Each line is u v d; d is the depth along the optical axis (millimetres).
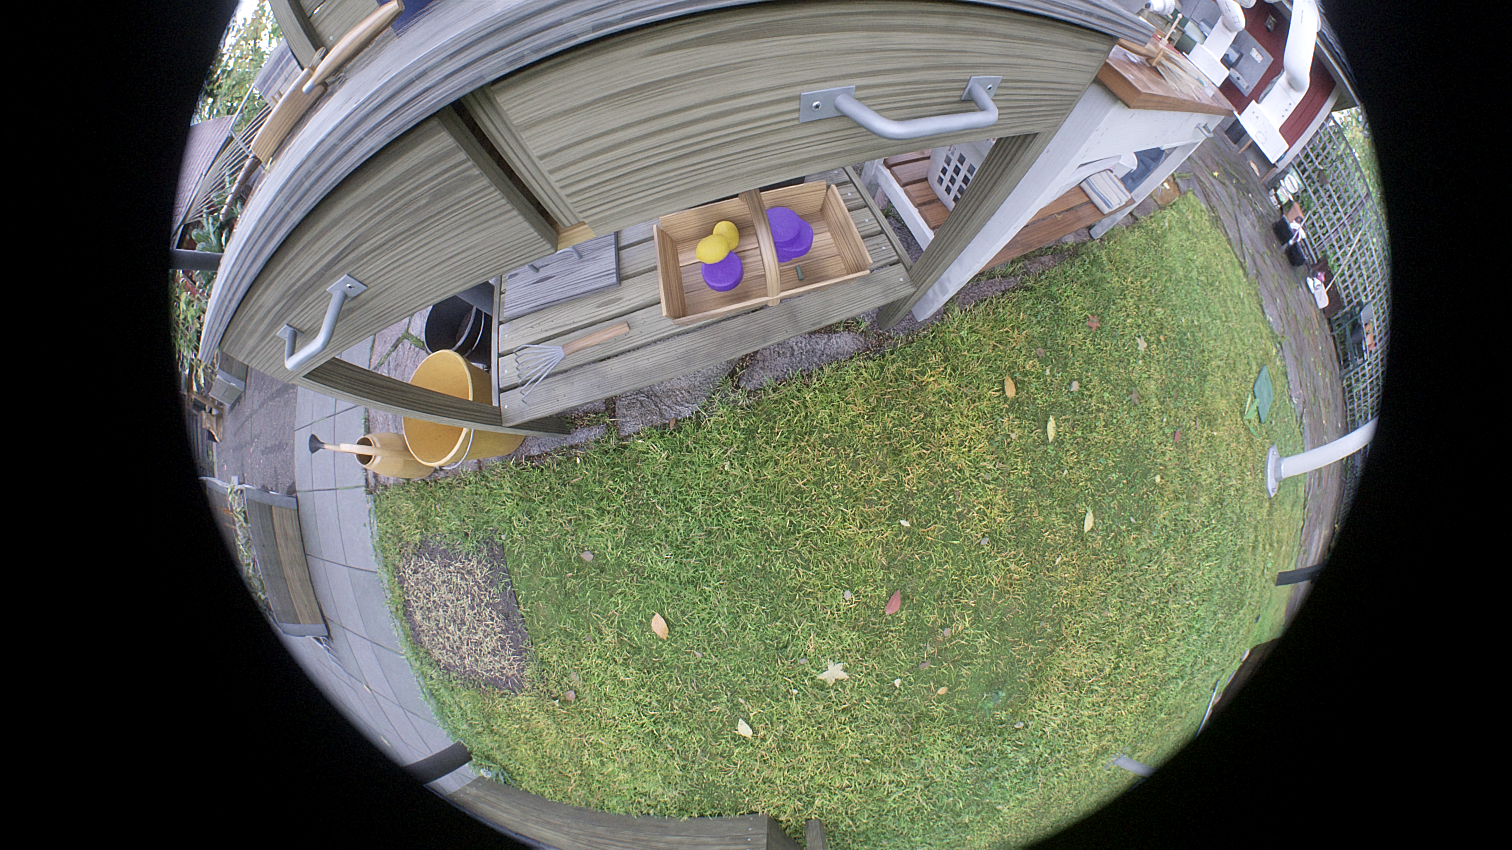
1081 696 328
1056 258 1028
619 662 498
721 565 642
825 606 586
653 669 498
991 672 459
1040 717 323
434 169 110
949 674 477
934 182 782
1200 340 845
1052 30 155
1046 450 739
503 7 70
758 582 620
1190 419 712
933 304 812
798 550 661
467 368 588
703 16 112
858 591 611
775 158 200
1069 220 781
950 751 327
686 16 111
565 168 148
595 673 465
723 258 621
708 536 673
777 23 124
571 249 642
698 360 601
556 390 566
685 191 197
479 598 516
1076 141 328
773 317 640
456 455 507
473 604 500
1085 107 296
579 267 666
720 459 760
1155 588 457
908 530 675
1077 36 161
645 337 620
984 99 177
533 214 174
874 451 767
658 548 655
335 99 81
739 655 533
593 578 603
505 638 471
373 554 472
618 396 822
